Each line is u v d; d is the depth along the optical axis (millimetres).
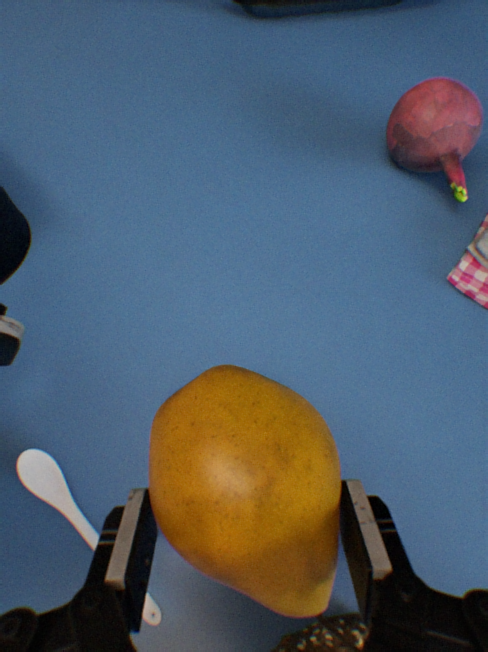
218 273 382
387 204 402
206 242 396
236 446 137
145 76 496
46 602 285
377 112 451
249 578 139
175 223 407
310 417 151
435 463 307
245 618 276
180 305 371
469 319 351
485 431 314
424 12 514
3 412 341
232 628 274
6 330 135
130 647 111
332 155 431
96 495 311
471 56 478
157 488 144
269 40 510
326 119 452
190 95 478
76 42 529
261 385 154
